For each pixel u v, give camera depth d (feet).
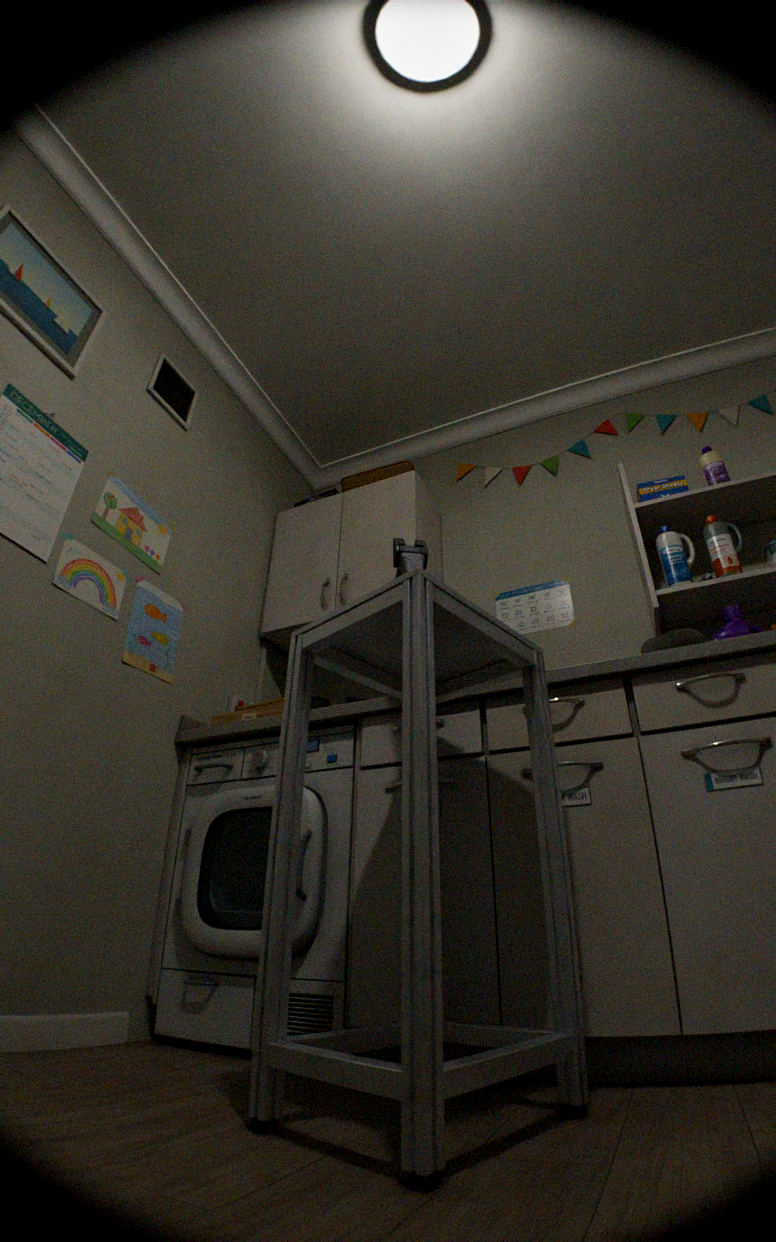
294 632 4.028
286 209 6.318
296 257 6.852
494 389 8.679
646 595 6.623
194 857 5.280
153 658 6.011
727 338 7.738
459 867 4.365
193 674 6.547
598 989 3.627
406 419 9.199
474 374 8.442
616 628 6.873
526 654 4.069
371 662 4.385
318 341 7.940
